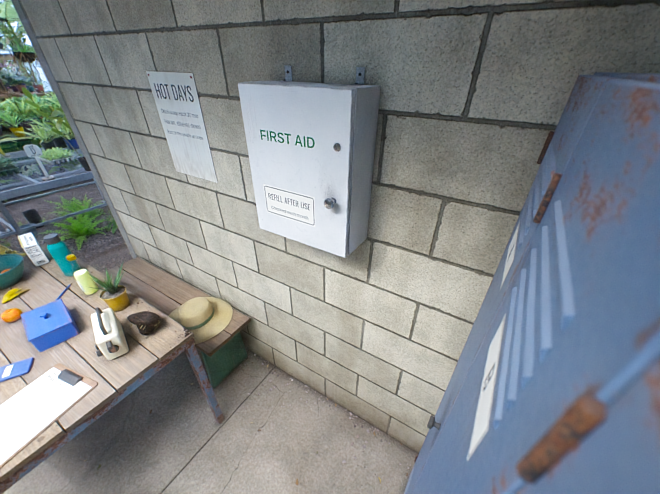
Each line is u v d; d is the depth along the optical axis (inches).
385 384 52.79
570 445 4.14
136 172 64.00
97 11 45.39
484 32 22.78
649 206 4.46
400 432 58.03
